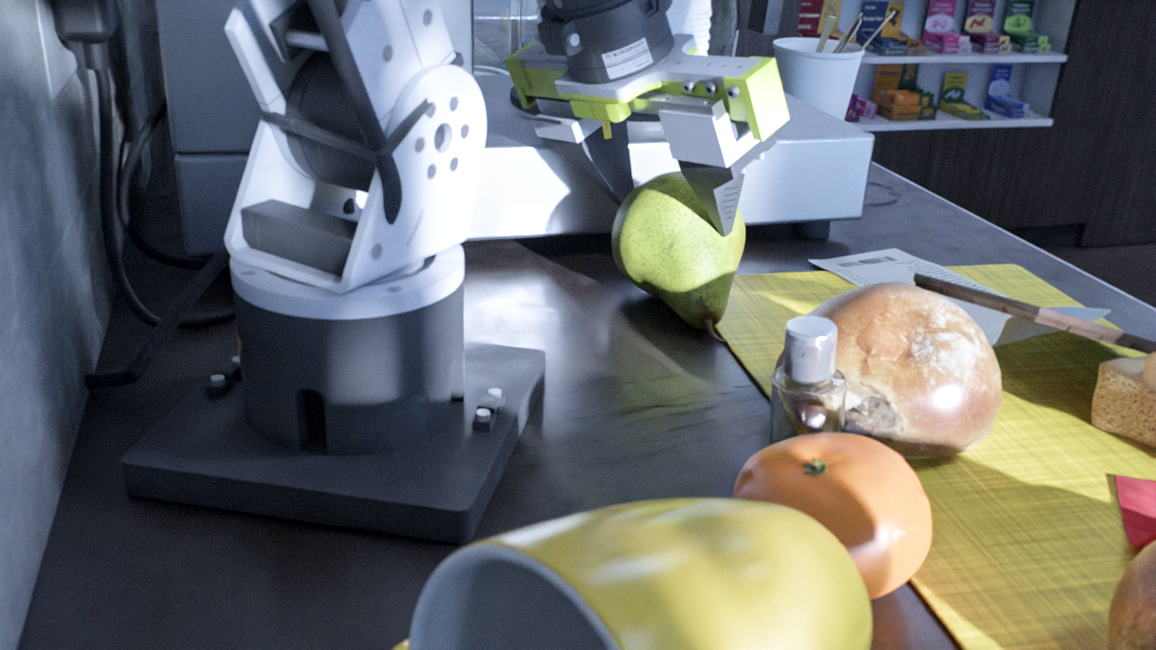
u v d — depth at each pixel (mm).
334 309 388
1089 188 3379
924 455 450
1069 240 3511
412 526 391
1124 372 478
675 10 545
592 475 439
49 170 438
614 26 502
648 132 675
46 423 396
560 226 661
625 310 599
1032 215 3359
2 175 361
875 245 722
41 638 336
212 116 574
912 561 355
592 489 429
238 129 581
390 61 378
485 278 634
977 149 3193
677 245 568
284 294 389
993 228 768
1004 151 3224
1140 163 3428
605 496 425
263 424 422
